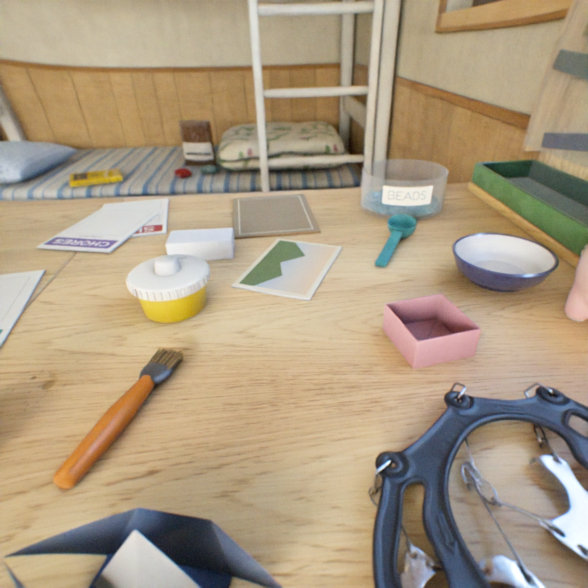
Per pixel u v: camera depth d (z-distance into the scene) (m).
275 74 2.535
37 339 0.392
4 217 0.661
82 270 0.507
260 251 0.541
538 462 0.259
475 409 0.286
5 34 2.391
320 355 0.361
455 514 0.242
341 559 0.223
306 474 0.265
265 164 1.797
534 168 0.701
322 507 0.246
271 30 2.423
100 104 2.557
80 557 0.231
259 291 0.453
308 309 0.422
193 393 0.327
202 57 2.467
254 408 0.312
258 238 0.577
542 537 0.234
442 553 0.209
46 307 0.438
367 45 2.150
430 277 0.473
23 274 0.495
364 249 0.539
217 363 0.356
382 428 0.294
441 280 0.466
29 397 0.329
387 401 0.315
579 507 0.238
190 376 0.343
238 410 0.310
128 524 0.227
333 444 0.283
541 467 0.267
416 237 0.567
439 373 0.339
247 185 1.926
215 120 2.645
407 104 1.558
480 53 1.023
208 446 0.284
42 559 0.233
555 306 0.418
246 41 2.441
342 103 2.590
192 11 2.355
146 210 0.665
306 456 0.276
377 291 0.449
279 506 0.247
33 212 0.680
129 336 0.392
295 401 0.316
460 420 0.279
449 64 1.194
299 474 0.265
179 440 0.289
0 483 0.270
